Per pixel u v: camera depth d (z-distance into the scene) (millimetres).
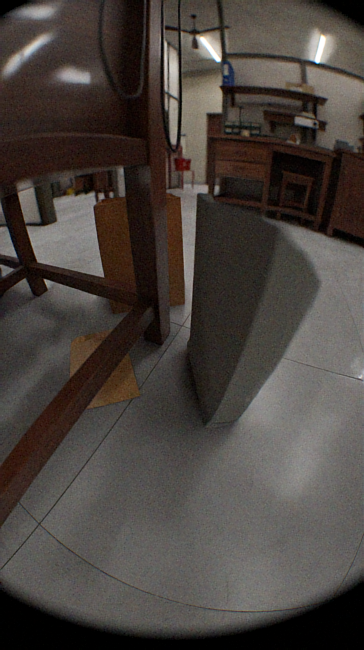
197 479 258
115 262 516
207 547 151
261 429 325
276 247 120
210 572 107
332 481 201
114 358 325
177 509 214
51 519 163
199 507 215
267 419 340
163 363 465
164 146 267
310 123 1141
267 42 1141
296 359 456
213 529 179
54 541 126
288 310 144
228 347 228
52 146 118
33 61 56
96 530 168
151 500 226
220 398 269
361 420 285
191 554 142
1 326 550
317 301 657
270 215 1887
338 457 238
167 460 288
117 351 329
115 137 179
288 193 1917
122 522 188
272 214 1947
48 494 203
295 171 1673
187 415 361
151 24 87
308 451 268
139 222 323
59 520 166
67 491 218
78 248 1091
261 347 178
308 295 130
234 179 2123
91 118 164
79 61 95
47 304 653
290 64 843
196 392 402
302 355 464
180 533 177
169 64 2028
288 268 124
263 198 1596
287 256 120
